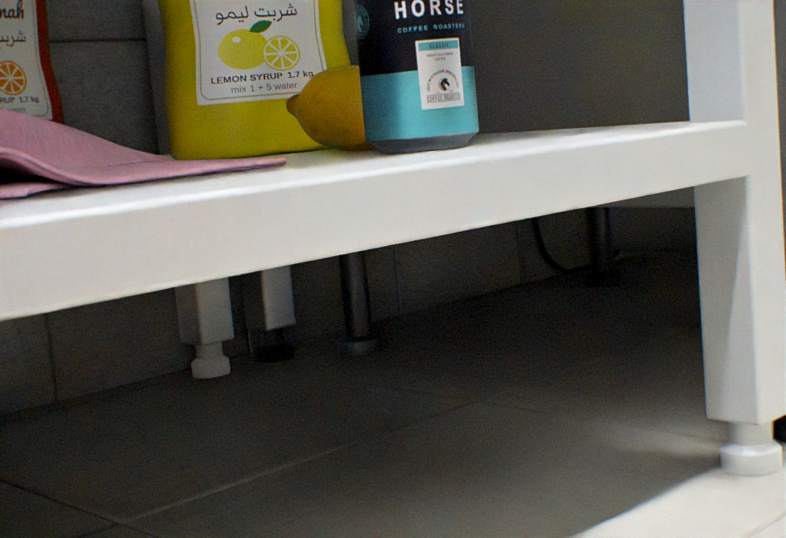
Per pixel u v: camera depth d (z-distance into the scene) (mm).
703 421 789
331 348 1147
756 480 665
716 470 688
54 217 362
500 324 1193
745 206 645
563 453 746
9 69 760
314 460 778
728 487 657
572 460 730
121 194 432
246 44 738
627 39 811
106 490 752
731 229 654
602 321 1162
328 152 709
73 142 648
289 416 898
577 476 698
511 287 1418
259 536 645
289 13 747
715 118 650
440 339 1144
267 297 1092
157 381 1065
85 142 654
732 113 643
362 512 669
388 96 579
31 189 466
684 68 783
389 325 1242
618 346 1042
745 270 651
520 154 511
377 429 840
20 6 766
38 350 999
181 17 737
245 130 741
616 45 818
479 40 906
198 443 844
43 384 1003
